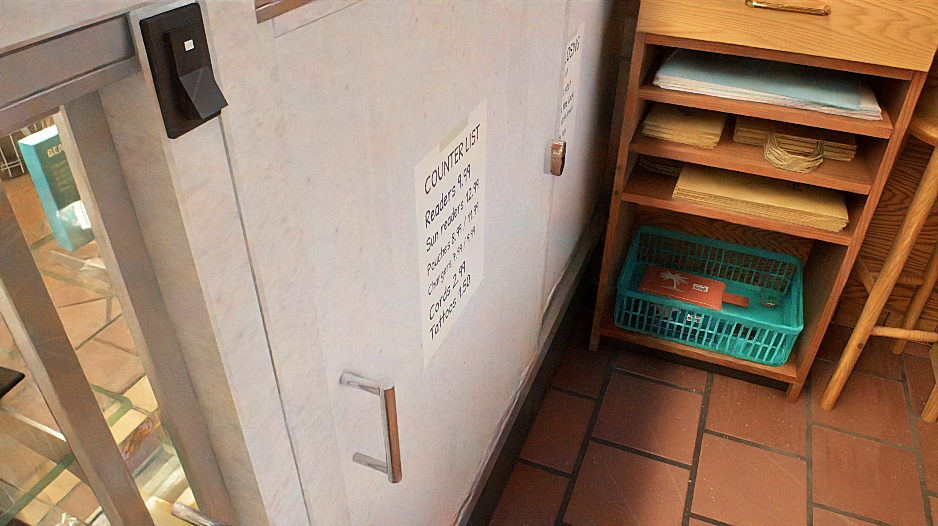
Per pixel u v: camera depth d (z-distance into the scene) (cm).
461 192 59.4
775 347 128.3
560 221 115.3
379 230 45.8
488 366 83.1
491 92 60.9
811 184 108.3
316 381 40.2
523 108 71.8
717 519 110.7
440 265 58.6
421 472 67.2
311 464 42.0
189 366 32.8
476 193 63.3
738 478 117.6
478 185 63.4
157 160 25.5
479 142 60.8
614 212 125.3
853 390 135.7
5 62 18.5
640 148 116.7
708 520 110.7
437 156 52.3
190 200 26.7
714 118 119.3
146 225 28.0
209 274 28.9
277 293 34.2
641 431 126.7
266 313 33.8
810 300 133.0
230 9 26.3
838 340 148.8
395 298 51.0
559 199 110.2
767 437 125.4
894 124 98.7
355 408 48.7
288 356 36.5
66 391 27.8
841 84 109.9
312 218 37.4
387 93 42.3
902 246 109.8
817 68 116.8
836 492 114.8
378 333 49.5
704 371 140.4
